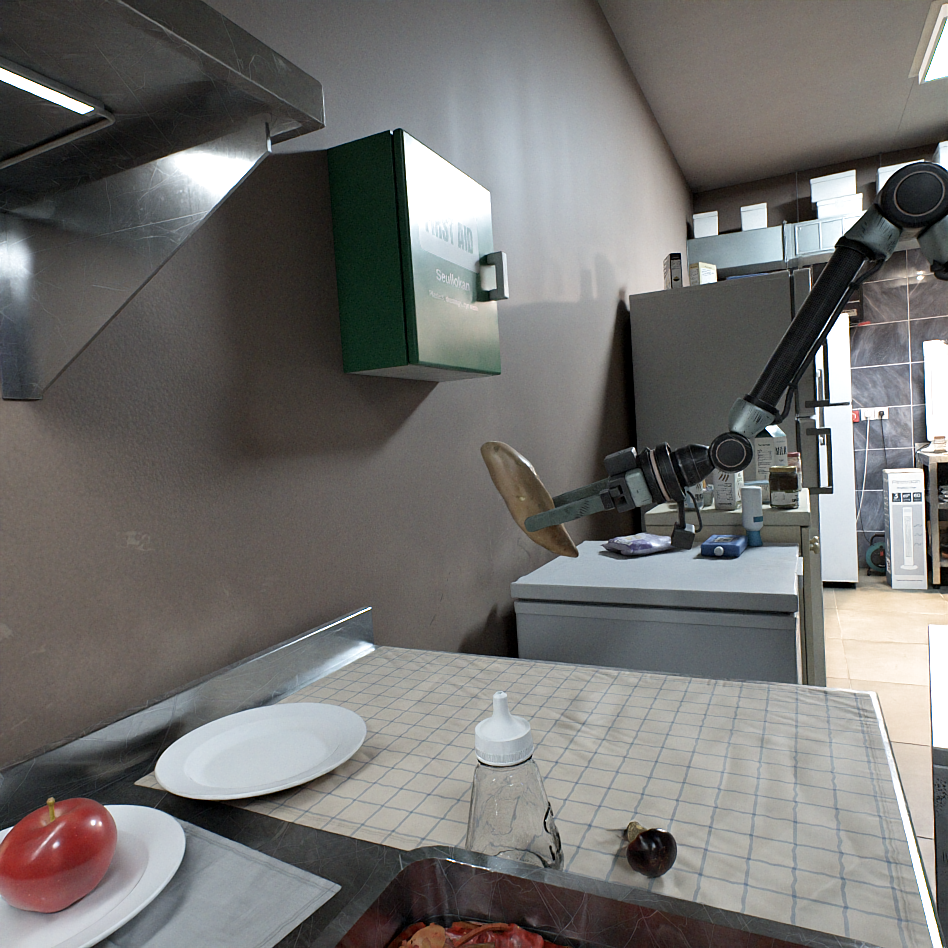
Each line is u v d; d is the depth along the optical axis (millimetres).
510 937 388
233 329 860
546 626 1434
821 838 495
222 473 835
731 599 1264
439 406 1341
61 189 621
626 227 2893
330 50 1064
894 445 4890
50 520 643
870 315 4894
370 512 1116
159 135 538
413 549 1233
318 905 459
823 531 4514
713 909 363
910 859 466
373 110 1168
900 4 2741
